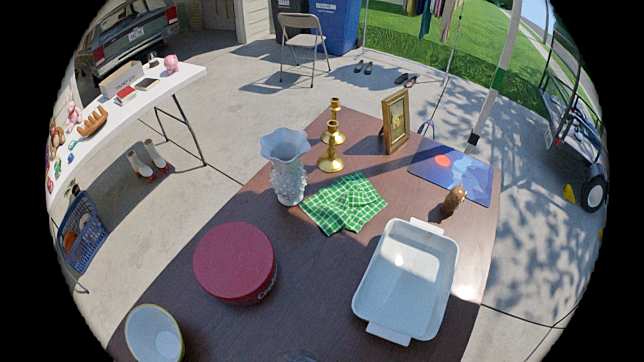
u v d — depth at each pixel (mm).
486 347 988
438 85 2891
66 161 831
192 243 628
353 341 484
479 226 686
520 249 1397
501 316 1102
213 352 442
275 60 3203
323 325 508
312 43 2467
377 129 981
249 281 497
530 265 1304
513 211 1618
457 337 473
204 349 443
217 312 510
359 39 3461
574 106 2040
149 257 1306
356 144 916
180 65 1462
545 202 1673
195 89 2695
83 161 859
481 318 1115
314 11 2941
